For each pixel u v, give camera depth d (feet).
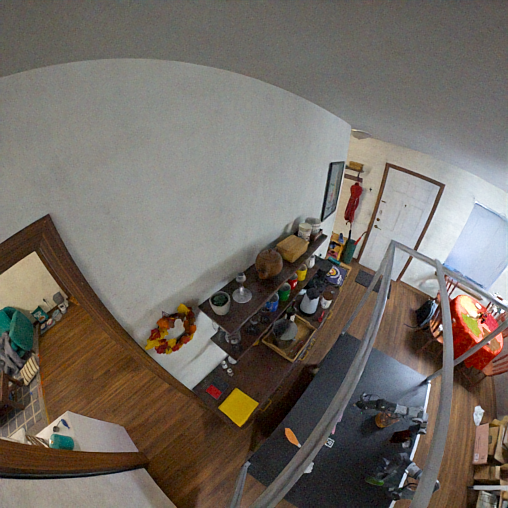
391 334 7.191
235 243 2.696
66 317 7.408
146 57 0.665
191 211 1.850
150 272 1.743
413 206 7.311
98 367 5.694
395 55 0.495
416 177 6.443
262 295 2.765
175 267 1.998
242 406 3.249
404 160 6.442
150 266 1.716
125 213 1.283
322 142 3.468
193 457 3.762
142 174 1.247
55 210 0.787
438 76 0.472
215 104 1.376
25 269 5.454
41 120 0.434
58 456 1.076
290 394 5.644
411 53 0.403
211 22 0.445
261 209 2.833
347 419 2.914
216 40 0.642
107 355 6.237
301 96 2.163
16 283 5.064
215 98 1.333
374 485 1.608
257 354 4.266
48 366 4.921
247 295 2.717
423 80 0.619
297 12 0.362
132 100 0.837
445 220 6.259
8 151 0.350
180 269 2.071
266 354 4.264
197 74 1.050
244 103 1.603
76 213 0.934
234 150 1.883
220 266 2.647
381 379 3.515
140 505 1.554
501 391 2.701
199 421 4.791
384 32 0.337
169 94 1.013
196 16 0.375
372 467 1.934
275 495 0.565
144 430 4.194
